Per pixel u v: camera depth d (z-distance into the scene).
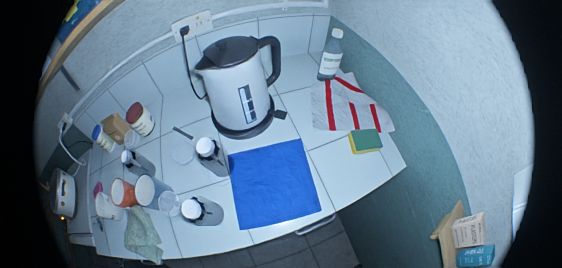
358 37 0.430
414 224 0.400
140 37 0.281
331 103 0.505
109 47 0.217
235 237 0.327
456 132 0.220
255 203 0.366
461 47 0.129
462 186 0.208
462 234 0.138
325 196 0.379
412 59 0.284
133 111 0.351
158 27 0.296
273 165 0.410
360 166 0.415
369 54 0.424
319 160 0.420
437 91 0.248
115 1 0.072
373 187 0.388
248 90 0.326
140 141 0.423
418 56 0.262
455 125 0.219
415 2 0.174
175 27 0.315
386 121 0.464
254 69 0.303
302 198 0.375
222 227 0.335
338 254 0.962
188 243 0.305
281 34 0.513
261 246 0.990
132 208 0.267
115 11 0.141
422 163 0.354
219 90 0.308
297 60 0.601
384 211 0.578
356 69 0.514
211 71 0.271
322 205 0.369
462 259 0.109
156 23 0.280
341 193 0.382
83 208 0.243
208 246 0.309
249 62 0.282
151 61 0.369
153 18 0.259
